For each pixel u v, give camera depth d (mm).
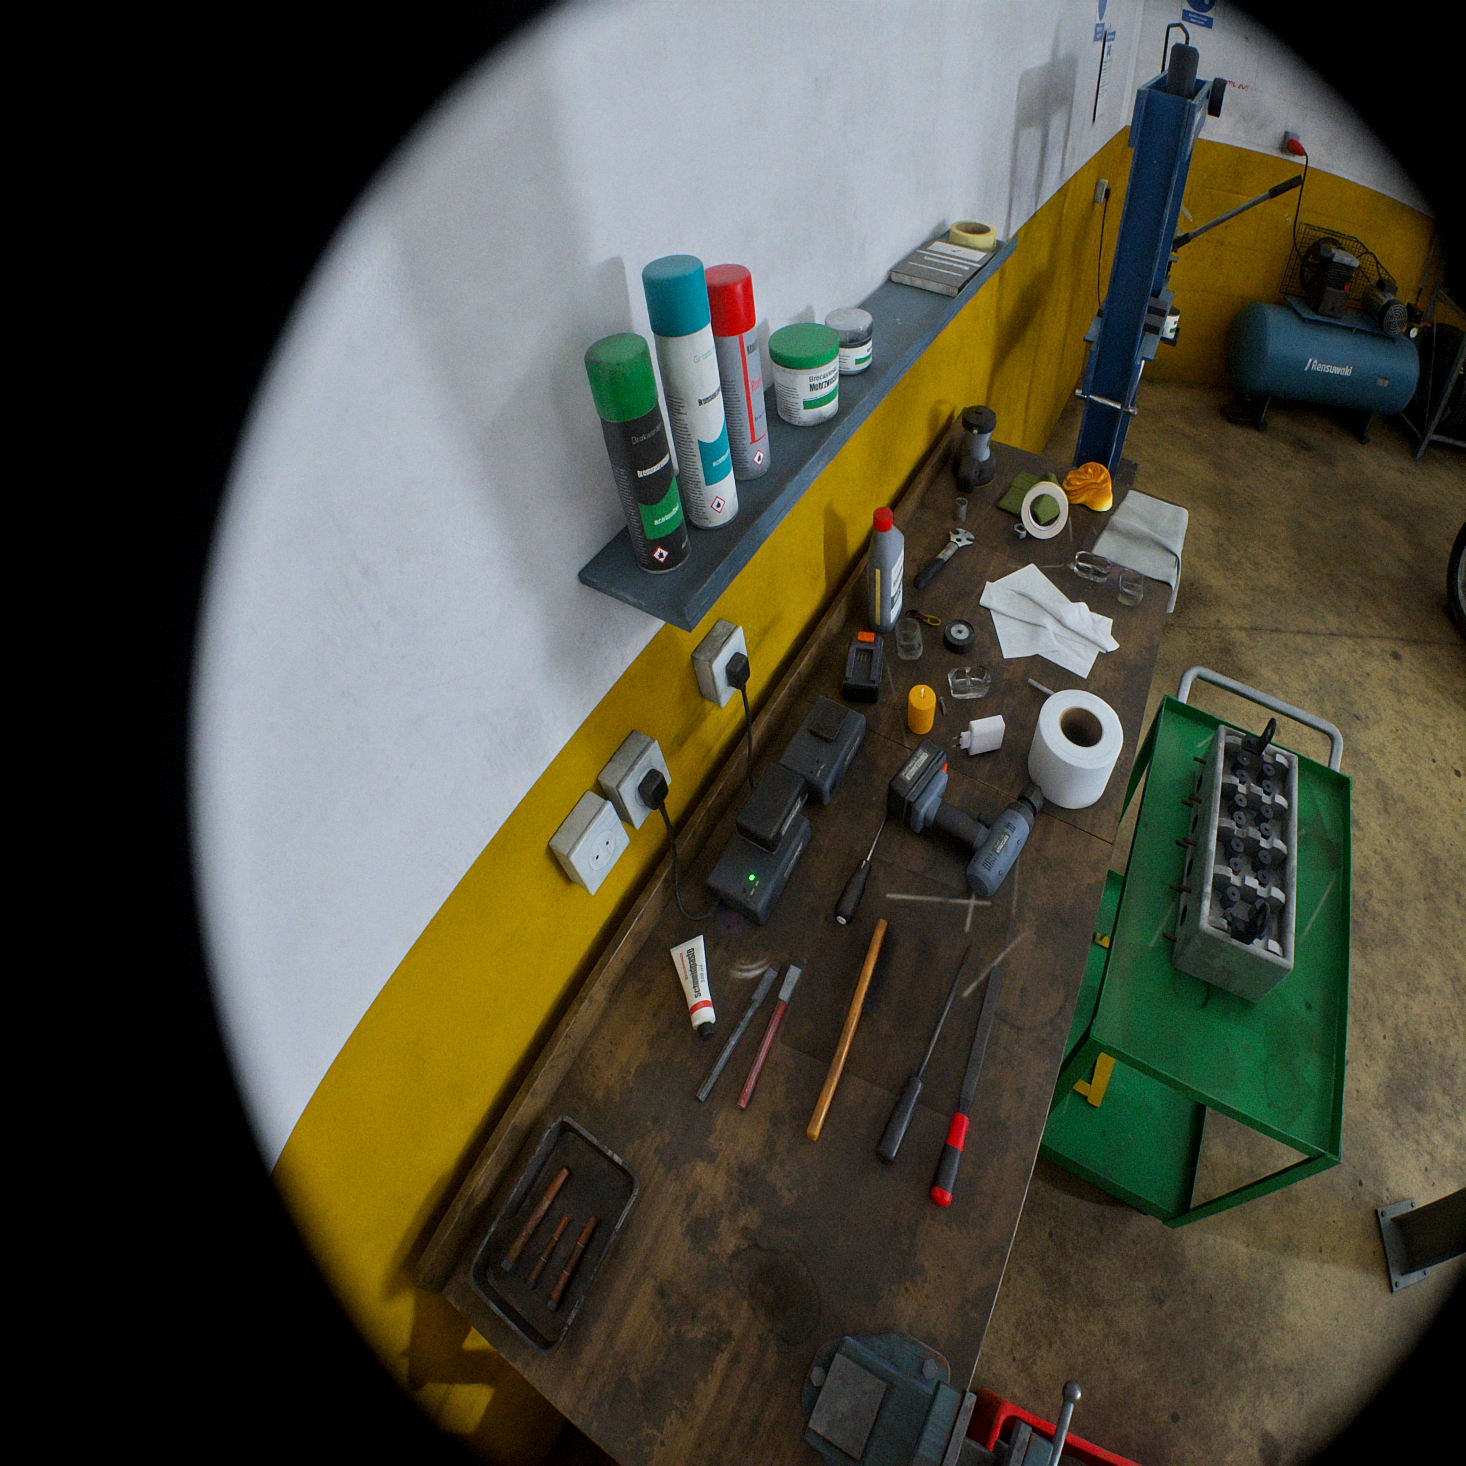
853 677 1253
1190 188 3225
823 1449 605
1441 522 3341
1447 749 2419
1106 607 1447
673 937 1008
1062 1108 1522
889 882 1068
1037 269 2217
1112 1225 1555
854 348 939
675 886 1001
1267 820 1117
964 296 1138
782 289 899
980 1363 1395
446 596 561
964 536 1565
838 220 970
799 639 1313
